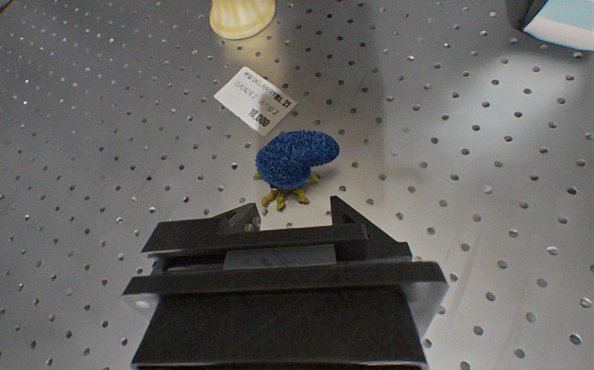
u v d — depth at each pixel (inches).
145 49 11.93
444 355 6.54
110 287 8.63
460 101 8.54
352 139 8.78
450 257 7.19
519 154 7.72
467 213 7.46
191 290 3.08
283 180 6.97
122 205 9.54
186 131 10.08
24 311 8.90
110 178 10.01
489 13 9.39
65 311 8.64
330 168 8.60
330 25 10.49
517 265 6.86
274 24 11.03
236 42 11.09
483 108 8.34
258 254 3.47
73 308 8.63
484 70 8.74
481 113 8.30
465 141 8.11
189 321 2.94
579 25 7.23
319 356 2.46
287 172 6.73
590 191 7.10
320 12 10.79
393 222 7.73
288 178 6.92
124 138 10.51
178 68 11.20
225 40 11.23
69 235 9.53
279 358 2.50
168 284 3.20
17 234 9.95
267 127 9.46
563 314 6.39
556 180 7.33
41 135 11.37
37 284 9.14
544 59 8.49
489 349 6.42
